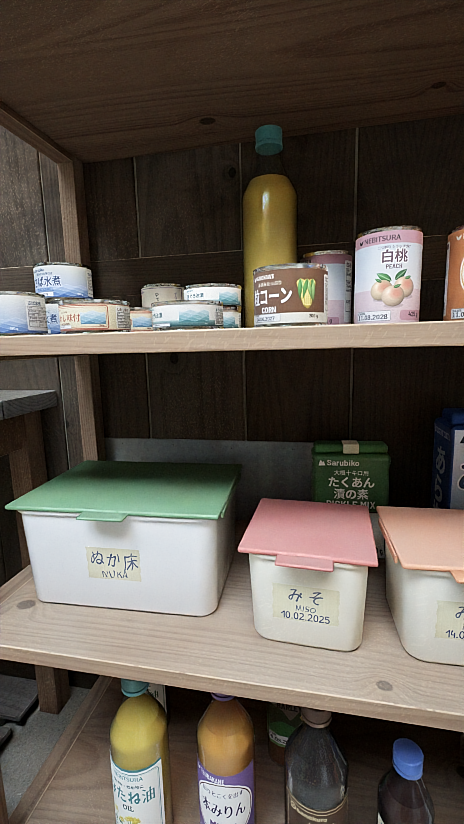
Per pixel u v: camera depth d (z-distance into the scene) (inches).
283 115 23.58
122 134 25.21
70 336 15.36
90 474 24.96
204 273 28.92
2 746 32.42
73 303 16.48
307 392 28.92
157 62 18.85
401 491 28.75
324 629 17.59
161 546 19.63
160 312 15.96
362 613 17.44
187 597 19.97
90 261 30.58
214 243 28.54
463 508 22.34
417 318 18.93
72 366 32.37
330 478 24.61
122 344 14.98
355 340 13.27
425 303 26.40
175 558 19.64
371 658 17.36
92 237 30.23
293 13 16.24
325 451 24.75
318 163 26.30
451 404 27.10
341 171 26.10
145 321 20.89
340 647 17.57
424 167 25.13
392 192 25.72
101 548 20.22
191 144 26.72
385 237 17.98
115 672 17.61
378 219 26.15
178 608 20.20
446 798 24.47
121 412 32.16
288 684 16.16
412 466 28.30
